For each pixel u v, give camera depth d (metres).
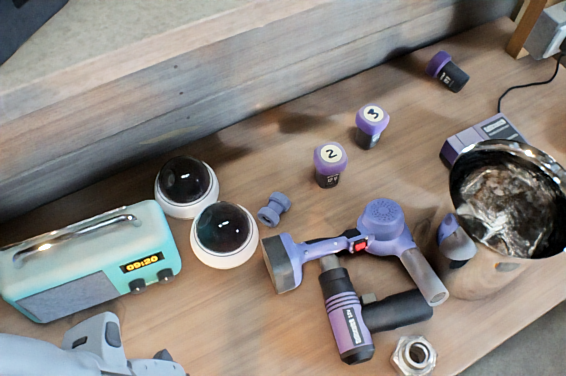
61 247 0.705
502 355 1.648
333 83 1.097
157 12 0.521
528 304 0.836
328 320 0.817
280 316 0.819
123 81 0.790
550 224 0.743
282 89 1.021
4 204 0.865
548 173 0.737
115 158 0.925
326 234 0.898
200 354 0.783
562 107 1.073
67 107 0.771
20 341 0.398
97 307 0.817
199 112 0.946
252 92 0.980
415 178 0.965
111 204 0.919
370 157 0.988
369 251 0.840
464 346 0.797
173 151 0.984
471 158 0.749
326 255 0.832
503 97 1.082
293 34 0.907
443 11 1.088
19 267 0.683
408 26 1.067
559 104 1.077
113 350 0.495
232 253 0.835
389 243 0.821
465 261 0.738
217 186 0.922
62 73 0.477
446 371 0.776
